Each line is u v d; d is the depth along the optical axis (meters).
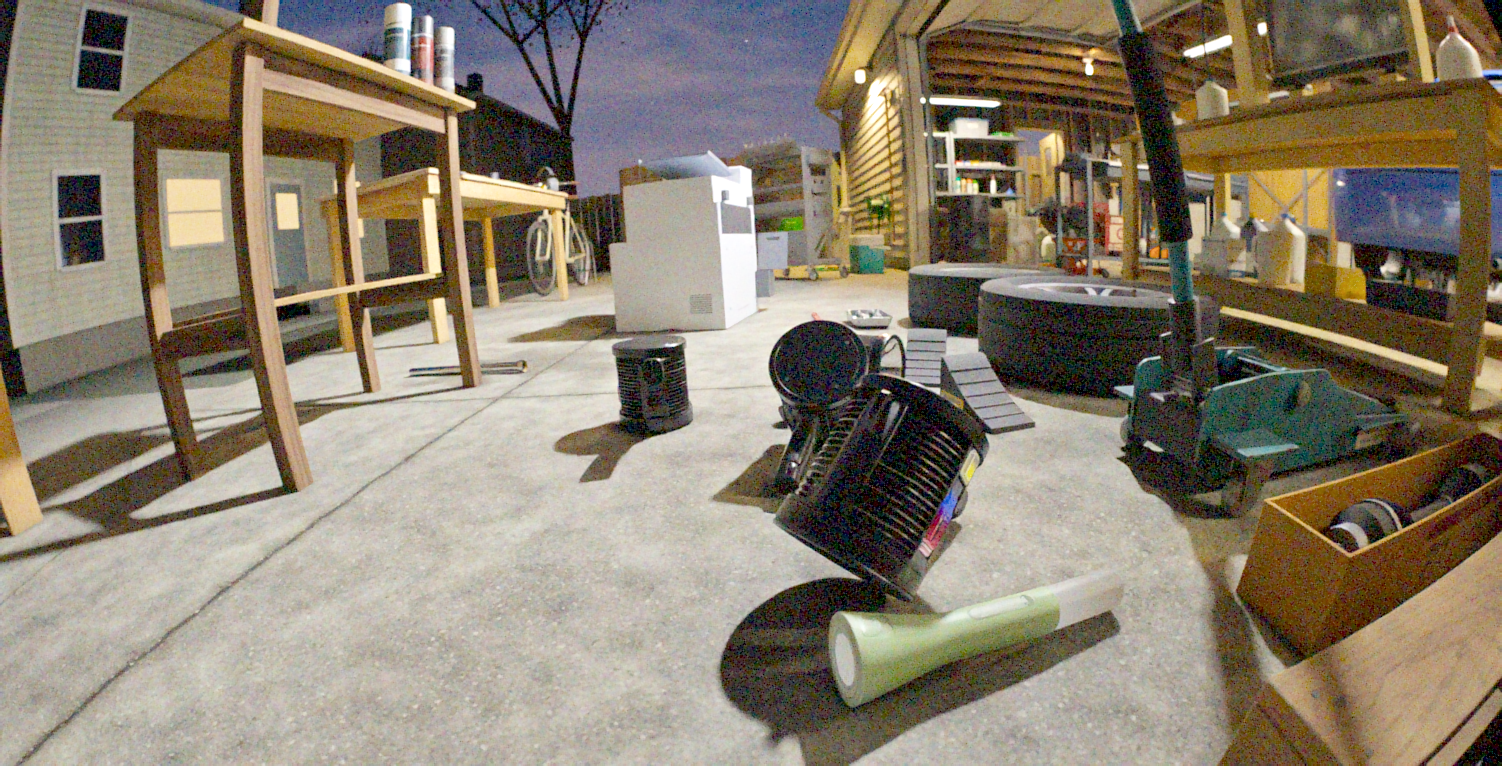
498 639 0.427
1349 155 1.092
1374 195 1.450
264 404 0.689
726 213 2.006
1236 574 0.382
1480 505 0.209
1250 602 0.337
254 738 0.263
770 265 2.460
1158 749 0.241
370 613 0.446
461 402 1.240
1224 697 0.258
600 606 0.479
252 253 0.632
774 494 0.694
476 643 0.419
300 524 0.619
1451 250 1.021
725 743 0.320
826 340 0.743
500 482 0.769
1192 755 0.225
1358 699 0.114
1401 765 0.072
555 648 0.419
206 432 1.083
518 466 0.829
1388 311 0.760
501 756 0.301
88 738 0.181
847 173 7.609
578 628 0.447
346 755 0.275
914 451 0.416
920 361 1.197
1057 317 0.981
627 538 0.603
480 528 0.629
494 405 1.195
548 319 2.820
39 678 0.201
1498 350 0.543
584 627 0.448
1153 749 0.243
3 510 0.399
